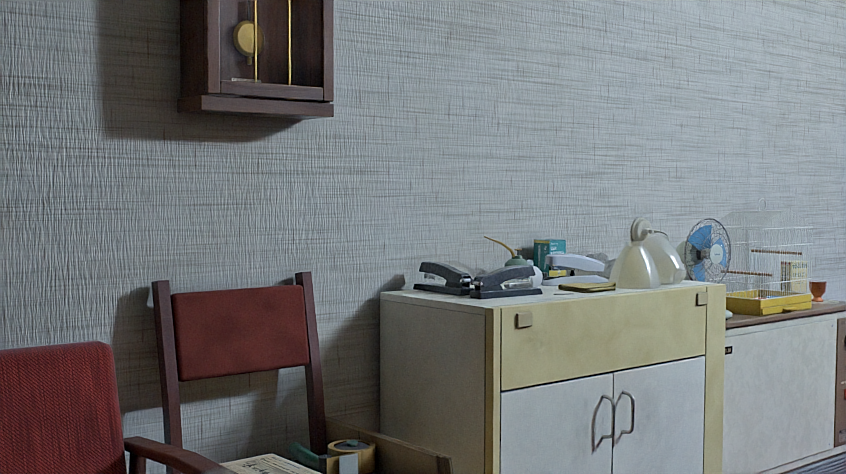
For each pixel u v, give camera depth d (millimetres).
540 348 2129
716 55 3199
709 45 3173
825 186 3671
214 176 2082
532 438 2126
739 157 3305
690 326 2471
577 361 2207
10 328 1829
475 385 2089
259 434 2177
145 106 1978
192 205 2052
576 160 2794
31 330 1854
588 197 2833
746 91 3316
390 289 2392
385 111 2360
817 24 3588
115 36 1933
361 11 2303
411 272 2431
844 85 3730
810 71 3570
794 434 3155
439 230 2482
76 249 1902
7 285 1823
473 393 2095
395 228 2393
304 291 2173
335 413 2304
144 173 1983
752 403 2992
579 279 2540
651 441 2390
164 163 2009
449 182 2497
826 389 3271
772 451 3075
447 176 2492
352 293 2321
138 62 1965
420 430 2241
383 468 2019
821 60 3616
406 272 2421
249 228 2140
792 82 3496
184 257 2046
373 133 2340
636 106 2952
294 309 2141
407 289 2425
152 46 1982
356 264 2324
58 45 1863
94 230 1923
